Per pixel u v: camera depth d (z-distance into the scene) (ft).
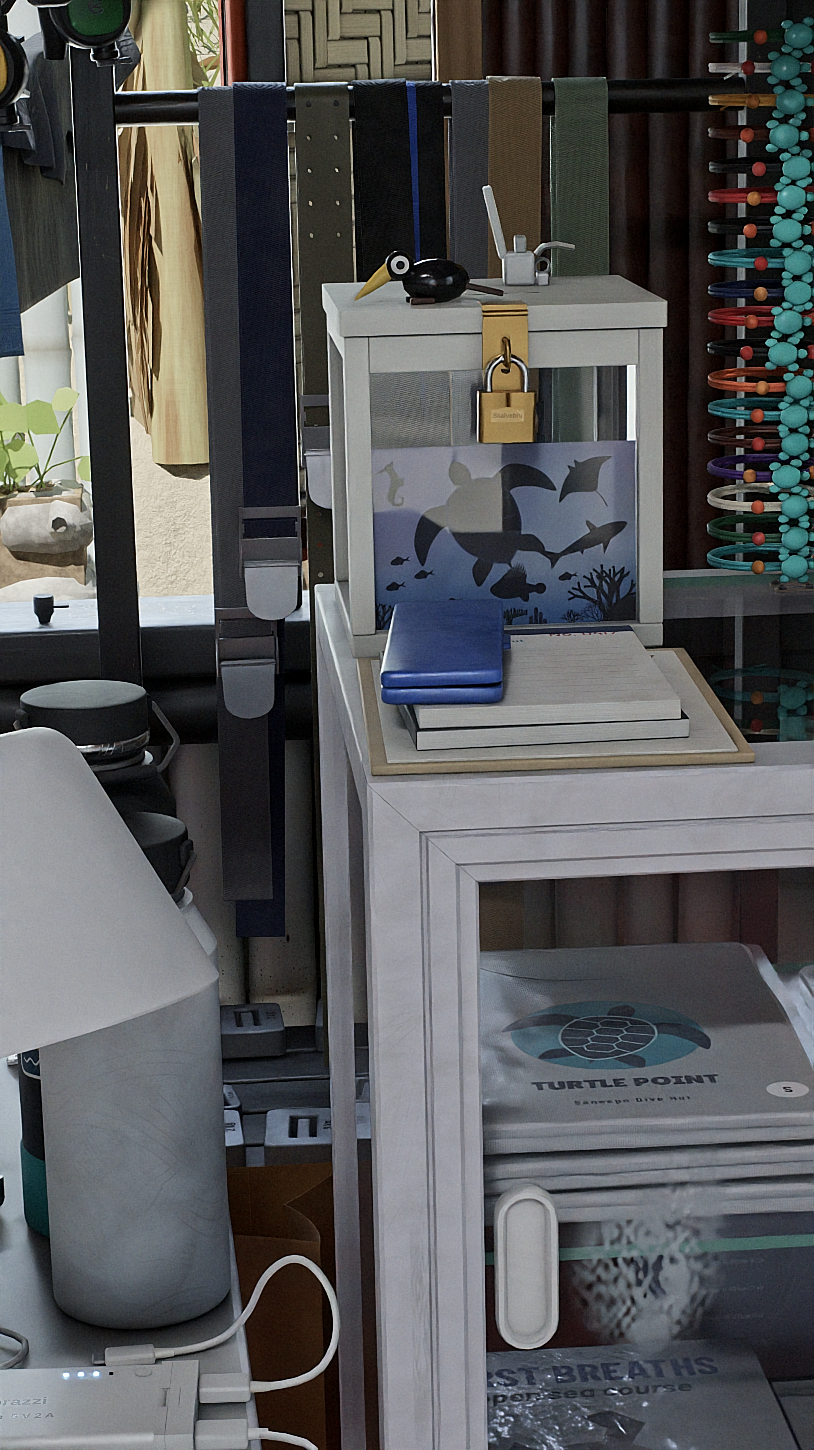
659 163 9.845
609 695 3.865
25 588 16.073
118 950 3.188
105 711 4.540
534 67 9.743
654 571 4.472
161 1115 4.336
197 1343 4.373
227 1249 4.515
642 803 3.761
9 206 14.895
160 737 9.707
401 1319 3.919
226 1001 10.151
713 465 4.647
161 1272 4.397
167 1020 4.305
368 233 8.507
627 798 3.757
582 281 4.737
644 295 4.468
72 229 15.907
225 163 8.428
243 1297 7.027
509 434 4.348
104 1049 4.297
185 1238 4.405
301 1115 8.630
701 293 9.969
